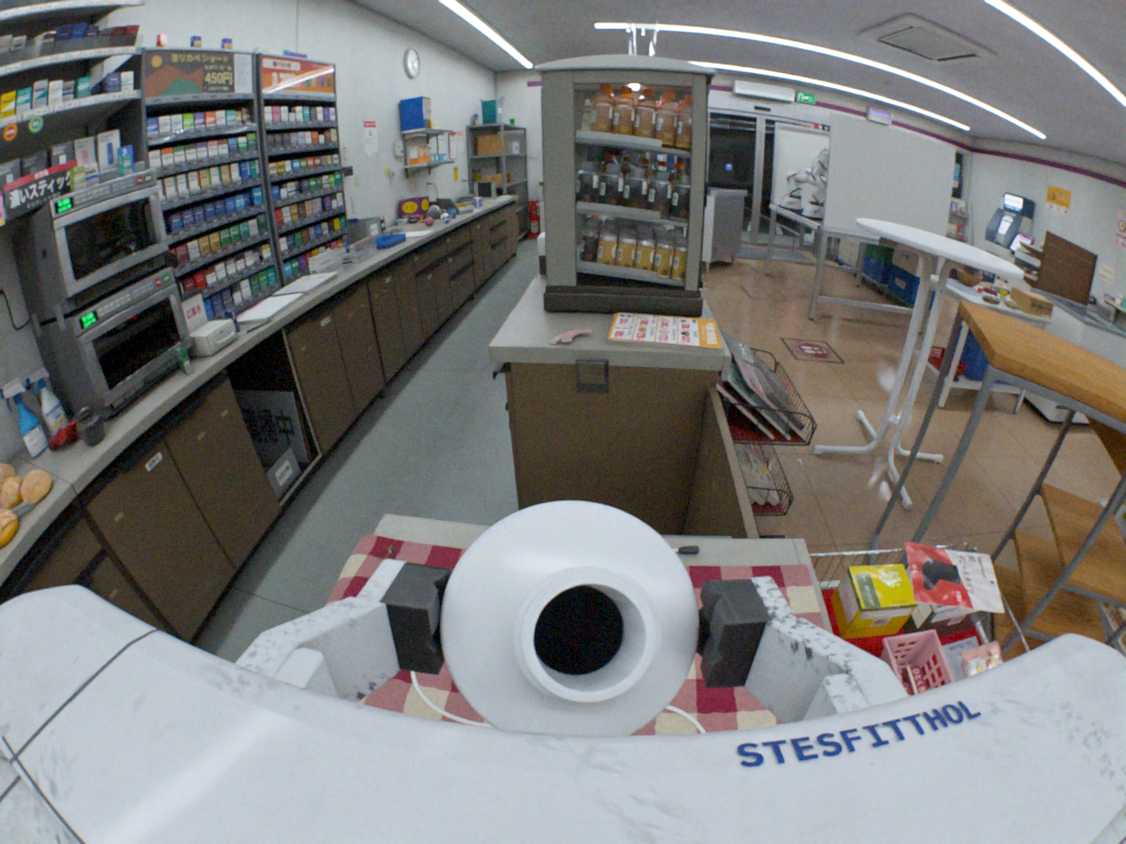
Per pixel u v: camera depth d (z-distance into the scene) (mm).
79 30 411
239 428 1386
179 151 1121
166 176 1152
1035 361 676
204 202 1560
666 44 4068
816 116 5323
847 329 3526
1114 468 1616
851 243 5237
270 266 1854
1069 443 1931
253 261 1700
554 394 1201
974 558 593
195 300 1274
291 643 59
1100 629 655
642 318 1268
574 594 217
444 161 3862
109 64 750
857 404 2441
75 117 648
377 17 2545
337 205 2299
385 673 76
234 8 1265
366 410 2463
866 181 2956
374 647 73
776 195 4515
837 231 3229
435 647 80
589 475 1323
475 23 3131
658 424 1212
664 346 1125
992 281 4645
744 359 1565
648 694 79
